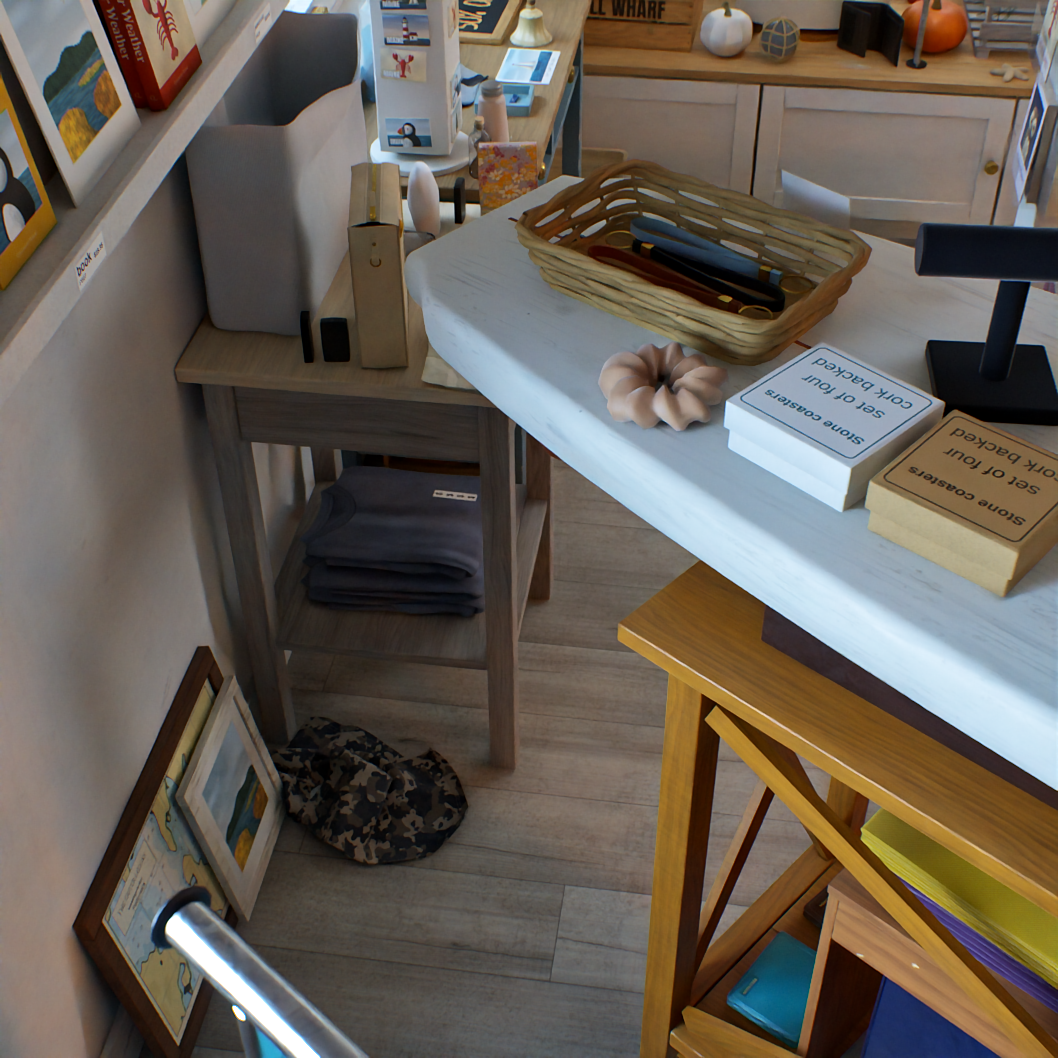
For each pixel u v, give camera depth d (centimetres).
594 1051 218.5
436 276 142.6
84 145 164.6
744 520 114.2
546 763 260.1
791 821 250.2
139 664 208.1
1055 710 99.2
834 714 122.0
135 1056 216.8
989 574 107.1
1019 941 126.7
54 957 188.4
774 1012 165.9
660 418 122.0
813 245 137.3
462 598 248.6
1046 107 196.5
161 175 170.5
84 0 166.8
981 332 133.6
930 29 370.5
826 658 123.8
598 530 307.3
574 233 142.9
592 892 239.7
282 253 207.2
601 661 278.8
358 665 278.4
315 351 213.3
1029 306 136.8
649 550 302.5
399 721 267.8
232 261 209.9
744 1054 159.4
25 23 155.0
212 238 207.4
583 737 264.6
